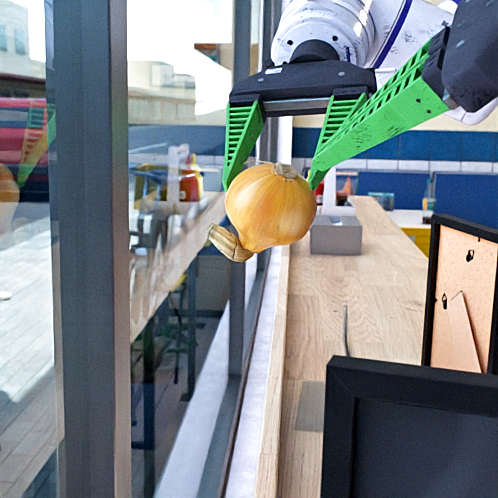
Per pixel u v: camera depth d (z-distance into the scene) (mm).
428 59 464
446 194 4746
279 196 550
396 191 4767
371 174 4759
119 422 534
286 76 677
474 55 402
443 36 475
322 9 702
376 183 4767
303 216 558
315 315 1259
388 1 762
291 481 688
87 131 483
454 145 4739
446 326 906
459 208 4757
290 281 1512
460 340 851
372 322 1224
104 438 525
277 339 974
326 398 360
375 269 1648
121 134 509
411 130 4742
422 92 455
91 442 526
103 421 523
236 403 1759
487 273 807
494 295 778
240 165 616
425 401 344
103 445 526
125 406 552
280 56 730
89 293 505
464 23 450
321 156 532
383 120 485
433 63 449
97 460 529
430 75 445
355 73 653
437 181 4735
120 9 494
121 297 526
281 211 550
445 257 905
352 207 2327
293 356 1043
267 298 2964
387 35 762
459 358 851
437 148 4750
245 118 643
